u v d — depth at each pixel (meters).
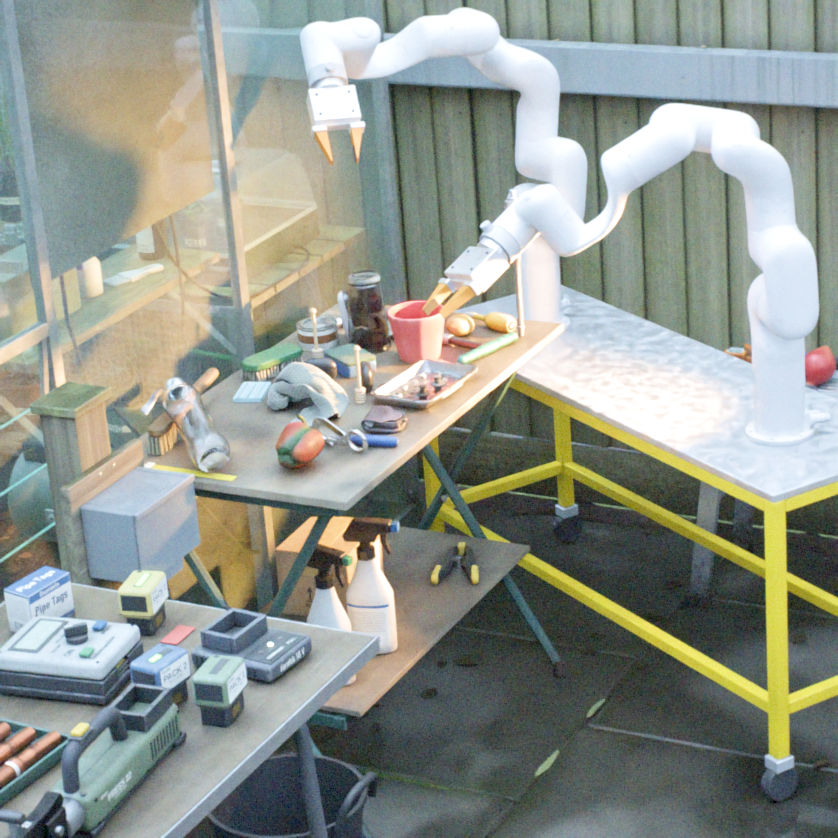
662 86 5.231
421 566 4.858
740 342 5.461
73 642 3.397
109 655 3.367
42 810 2.975
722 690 4.906
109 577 4.025
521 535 5.665
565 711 4.875
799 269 4.265
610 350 4.975
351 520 4.452
